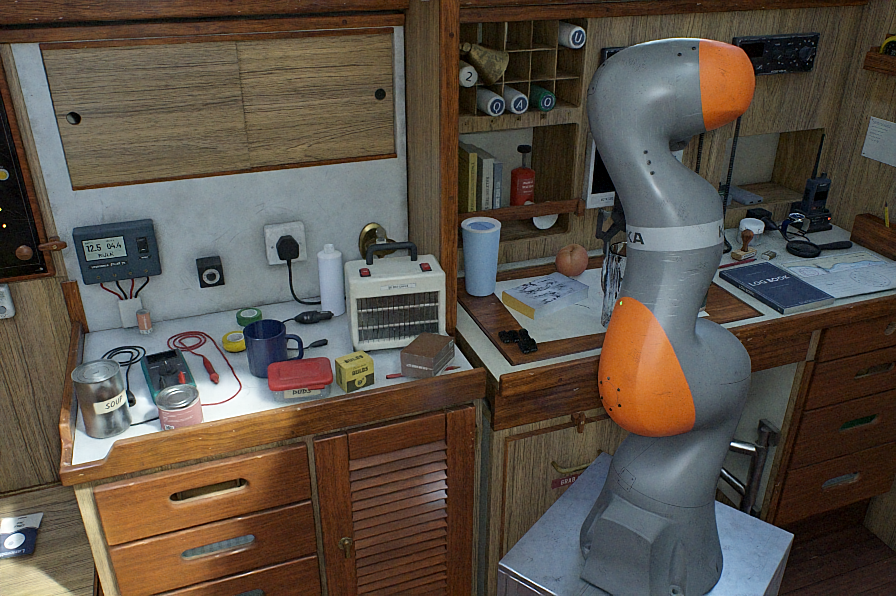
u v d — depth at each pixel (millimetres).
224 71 1490
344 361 1411
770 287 1783
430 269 1495
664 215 1045
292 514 1409
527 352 1539
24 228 1463
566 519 1389
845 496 2046
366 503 1466
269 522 1399
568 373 1482
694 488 1173
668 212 1042
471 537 1605
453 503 1543
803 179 2236
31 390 1624
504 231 1982
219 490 1393
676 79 997
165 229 1577
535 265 1919
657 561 1184
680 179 1043
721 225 1069
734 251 1960
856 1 1955
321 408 1329
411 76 1585
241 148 1565
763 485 1973
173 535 1339
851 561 2134
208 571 1398
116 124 1463
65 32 1354
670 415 1081
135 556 1328
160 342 1578
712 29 1852
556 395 1537
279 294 1730
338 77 1582
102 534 1304
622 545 1179
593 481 1482
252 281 1694
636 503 1198
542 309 1674
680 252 1050
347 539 1481
